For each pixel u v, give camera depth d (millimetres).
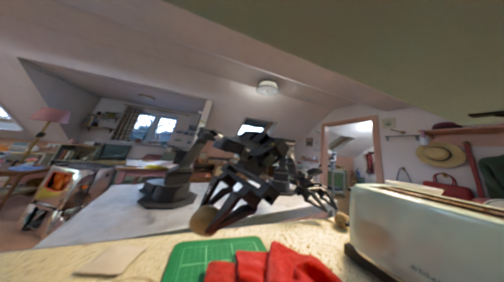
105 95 2836
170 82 2067
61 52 1630
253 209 205
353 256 271
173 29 971
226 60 1689
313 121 3179
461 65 135
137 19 920
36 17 1338
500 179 1129
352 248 278
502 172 1138
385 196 258
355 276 239
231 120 2793
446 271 180
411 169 1669
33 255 214
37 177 1910
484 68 135
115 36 1481
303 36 121
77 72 1861
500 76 144
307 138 3423
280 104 2676
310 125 3268
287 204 646
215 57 1654
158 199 510
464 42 111
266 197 201
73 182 1192
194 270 215
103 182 1386
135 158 2992
